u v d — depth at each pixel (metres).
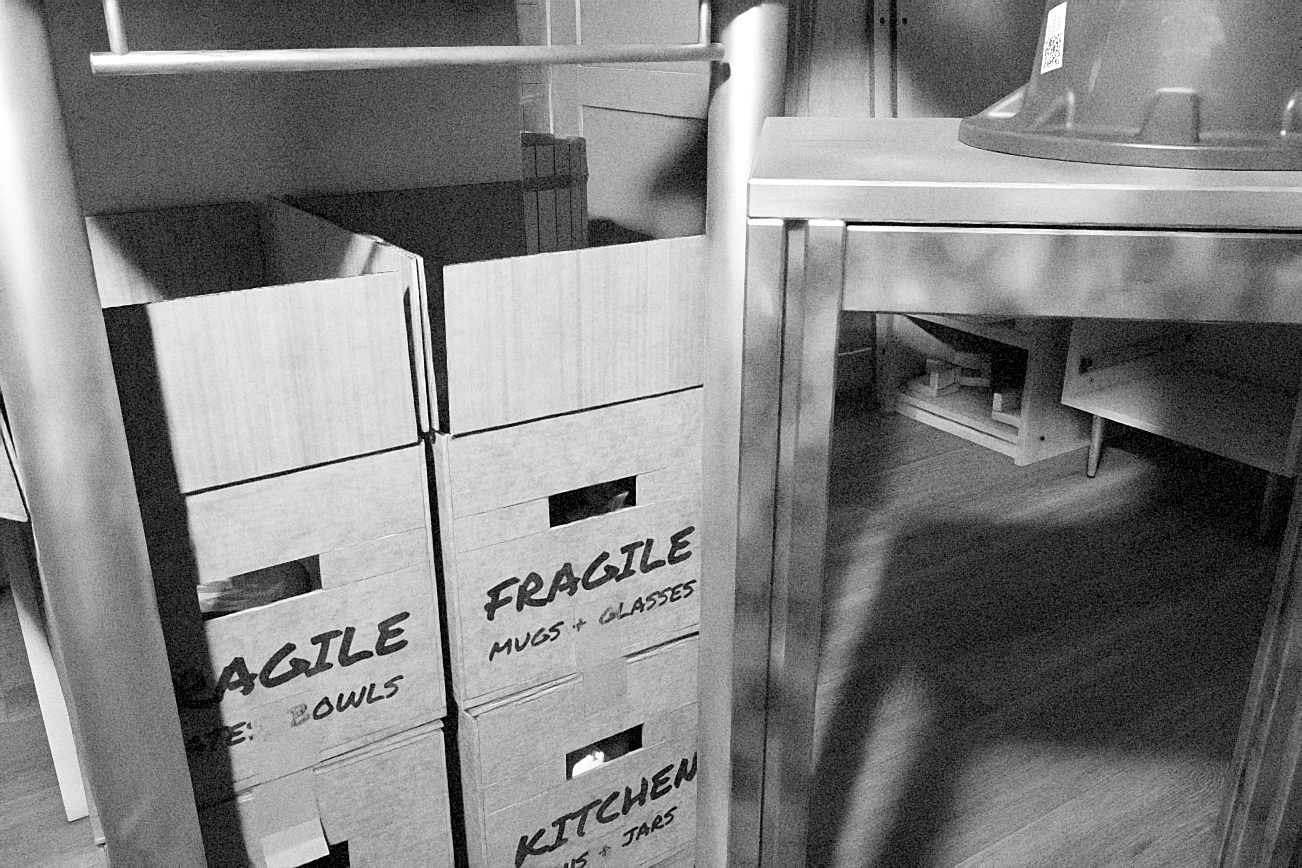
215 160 1.087
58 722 1.172
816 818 1.222
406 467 0.854
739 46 0.813
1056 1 0.522
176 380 0.731
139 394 0.721
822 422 0.464
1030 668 1.504
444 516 0.894
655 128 2.755
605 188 3.018
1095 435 2.094
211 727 0.828
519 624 0.960
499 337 0.856
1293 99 0.472
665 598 1.043
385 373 0.814
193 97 1.059
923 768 1.304
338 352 0.789
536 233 1.978
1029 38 2.627
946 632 1.593
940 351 2.522
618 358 0.923
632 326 0.920
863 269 0.441
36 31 0.571
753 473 0.477
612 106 2.878
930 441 2.317
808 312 0.448
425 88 1.180
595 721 1.044
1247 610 1.651
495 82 1.221
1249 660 1.522
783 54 0.828
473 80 1.206
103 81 1.014
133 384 0.717
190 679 0.806
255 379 0.761
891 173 0.447
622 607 1.018
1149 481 2.114
